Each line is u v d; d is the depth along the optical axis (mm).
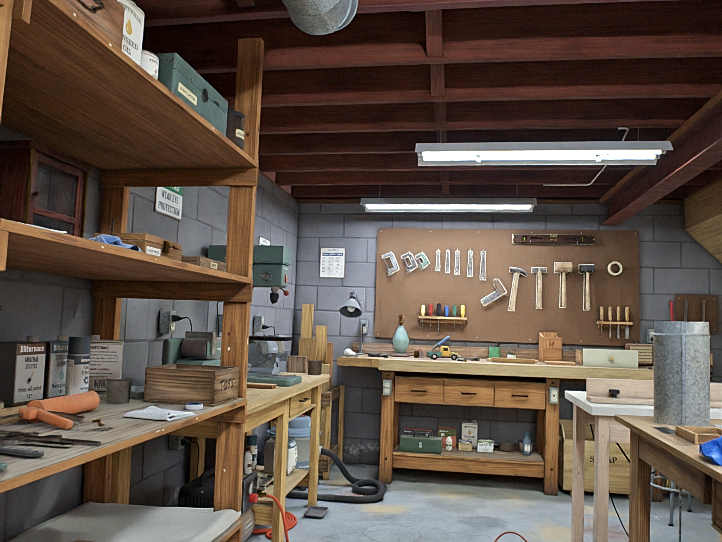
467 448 4281
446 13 2298
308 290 4905
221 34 2450
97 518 1935
